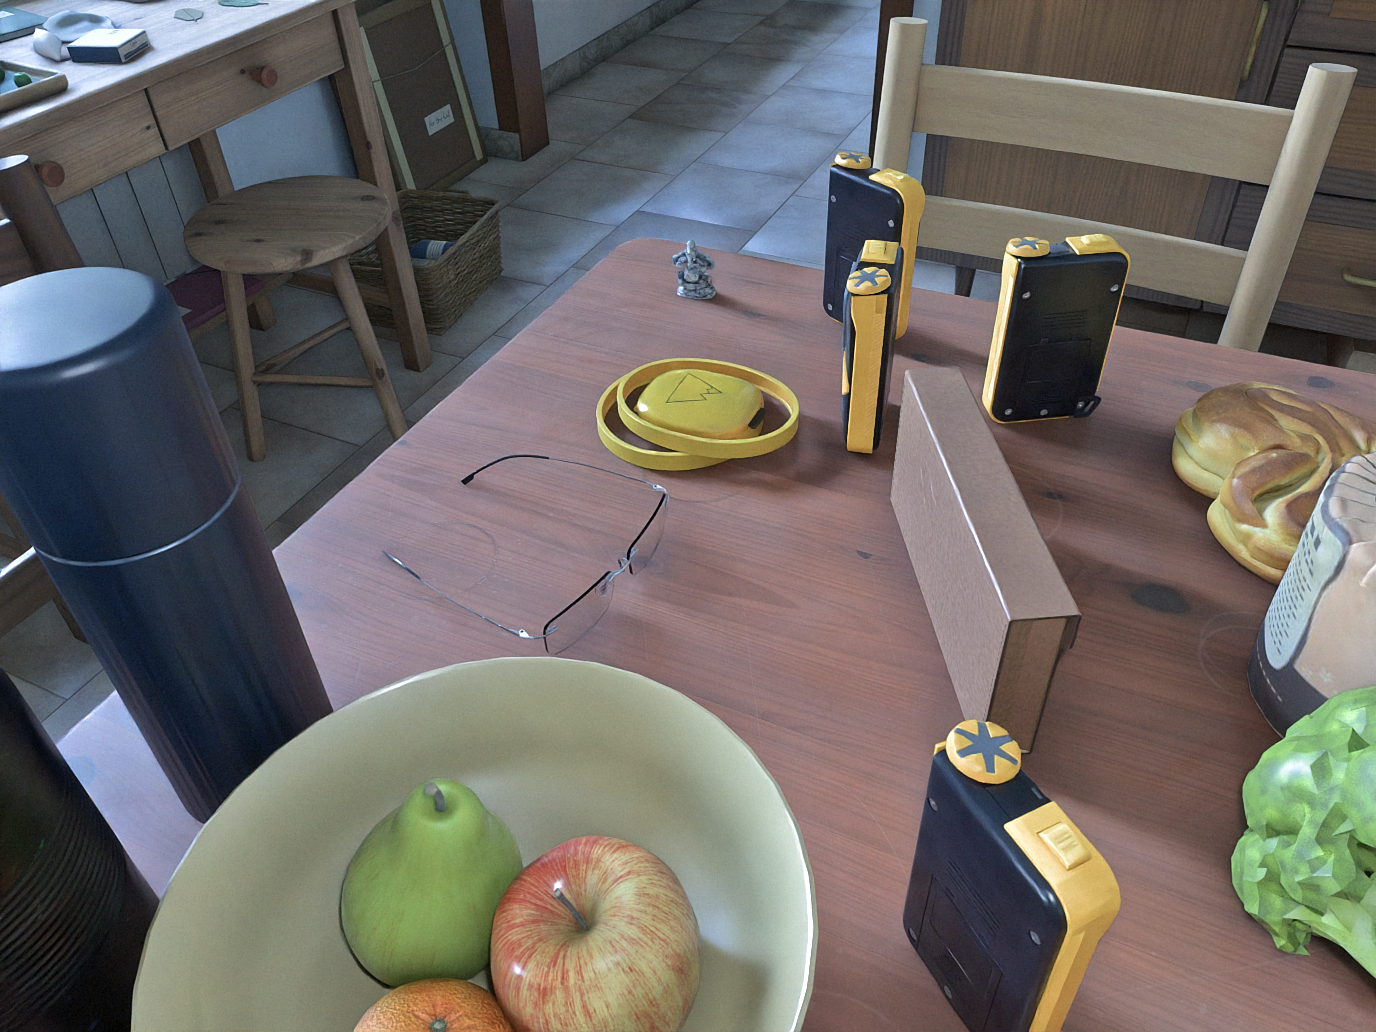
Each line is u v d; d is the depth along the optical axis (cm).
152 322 33.6
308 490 188.5
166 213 210.3
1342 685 45.8
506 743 46.6
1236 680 52.9
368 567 61.4
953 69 94.3
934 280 238.4
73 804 35.4
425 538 63.1
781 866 39.0
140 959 38.8
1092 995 41.3
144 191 204.7
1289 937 38.8
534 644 56.4
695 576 59.9
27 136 129.9
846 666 54.5
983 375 74.3
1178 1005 40.9
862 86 334.7
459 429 71.5
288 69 166.8
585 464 64.2
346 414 206.0
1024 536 47.7
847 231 74.8
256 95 162.6
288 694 43.7
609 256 89.8
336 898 43.1
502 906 37.6
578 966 35.2
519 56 282.9
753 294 84.1
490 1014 36.9
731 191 278.2
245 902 40.4
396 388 212.4
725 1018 38.7
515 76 283.6
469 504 65.4
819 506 64.1
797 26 384.1
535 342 79.7
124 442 33.7
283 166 249.5
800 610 57.6
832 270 77.7
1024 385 67.5
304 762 42.8
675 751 44.2
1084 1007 41.0
